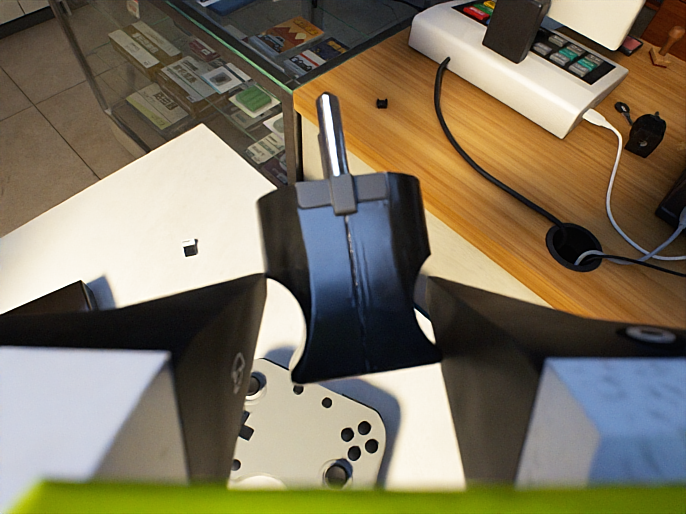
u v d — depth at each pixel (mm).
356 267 85
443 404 409
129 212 500
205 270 467
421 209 95
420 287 672
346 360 83
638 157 558
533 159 542
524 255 465
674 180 541
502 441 57
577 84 549
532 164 537
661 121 543
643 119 548
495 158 538
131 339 52
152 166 539
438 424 399
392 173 88
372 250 86
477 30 599
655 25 2133
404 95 590
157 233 488
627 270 463
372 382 416
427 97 591
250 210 513
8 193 1579
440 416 403
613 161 551
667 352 52
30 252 465
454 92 601
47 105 1833
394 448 386
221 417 66
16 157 1672
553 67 568
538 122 568
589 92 542
